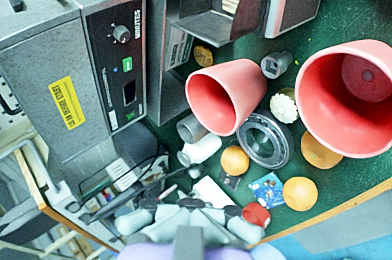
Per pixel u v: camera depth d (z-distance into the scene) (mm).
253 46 354
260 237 153
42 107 278
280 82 350
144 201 177
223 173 629
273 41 322
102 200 5162
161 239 143
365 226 1237
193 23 209
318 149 291
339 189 352
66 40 241
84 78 300
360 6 207
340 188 350
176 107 530
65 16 220
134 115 442
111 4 249
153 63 374
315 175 383
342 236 1441
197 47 432
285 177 449
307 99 234
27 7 218
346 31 234
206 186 679
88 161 1030
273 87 366
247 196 602
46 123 301
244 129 435
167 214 170
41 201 515
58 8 220
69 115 325
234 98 308
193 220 165
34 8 218
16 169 719
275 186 472
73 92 301
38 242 4313
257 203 575
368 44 179
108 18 259
